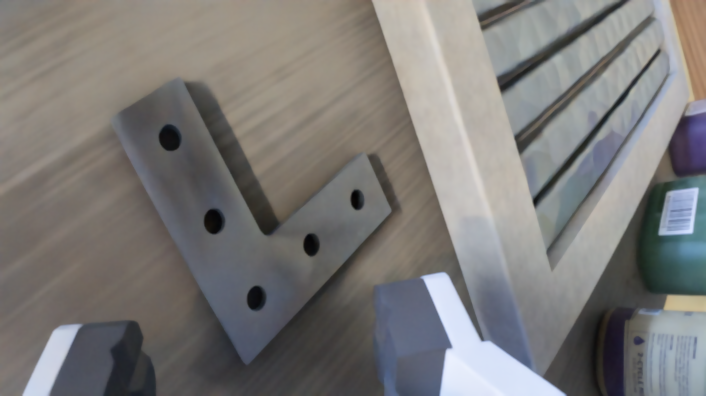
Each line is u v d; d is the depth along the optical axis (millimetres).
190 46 101
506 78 155
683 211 229
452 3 126
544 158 153
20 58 79
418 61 128
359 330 122
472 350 60
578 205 171
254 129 108
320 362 114
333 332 117
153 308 91
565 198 164
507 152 135
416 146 141
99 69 88
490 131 131
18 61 79
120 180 89
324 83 122
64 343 61
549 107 167
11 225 76
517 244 134
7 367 73
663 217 238
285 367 108
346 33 128
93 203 86
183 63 99
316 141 119
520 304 132
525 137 158
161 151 91
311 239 115
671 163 304
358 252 124
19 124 78
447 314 66
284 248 106
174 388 92
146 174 89
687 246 215
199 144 96
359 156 122
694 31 617
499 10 154
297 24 119
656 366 171
